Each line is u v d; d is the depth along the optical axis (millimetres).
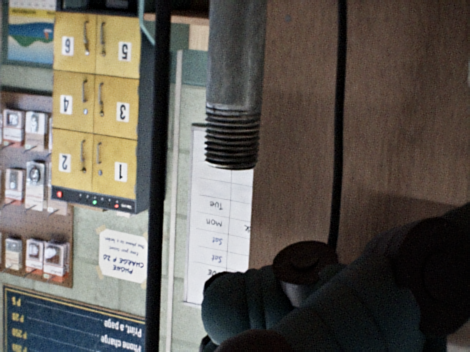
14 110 3754
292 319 158
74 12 3328
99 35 3299
